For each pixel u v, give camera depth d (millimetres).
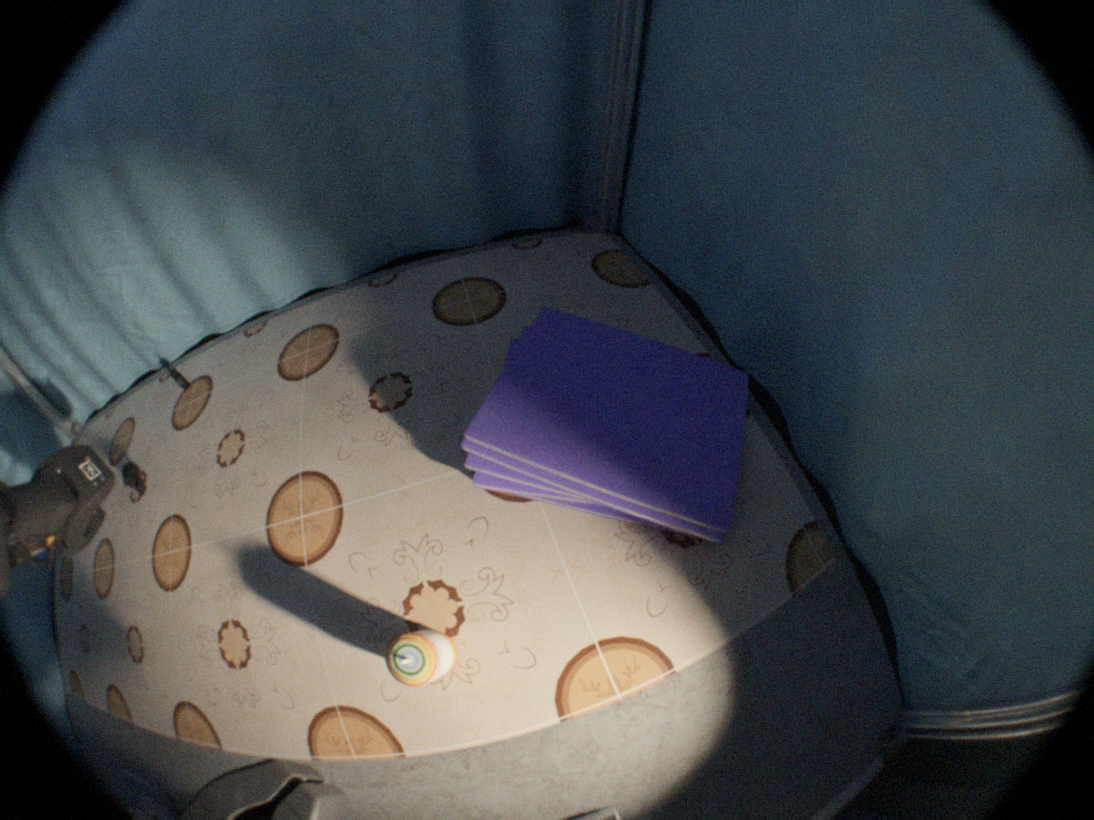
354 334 420
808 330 302
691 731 202
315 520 289
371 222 444
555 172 481
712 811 151
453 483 318
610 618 258
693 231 411
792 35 146
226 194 280
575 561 284
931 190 125
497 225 533
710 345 426
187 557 242
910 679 174
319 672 212
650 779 179
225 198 283
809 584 266
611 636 250
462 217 486
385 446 336
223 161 246
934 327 157
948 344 149
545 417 295
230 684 181
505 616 257
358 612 248
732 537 294
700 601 263
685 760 186
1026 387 90
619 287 476
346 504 300
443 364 394
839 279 245
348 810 137
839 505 301
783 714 199
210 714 152
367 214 430
